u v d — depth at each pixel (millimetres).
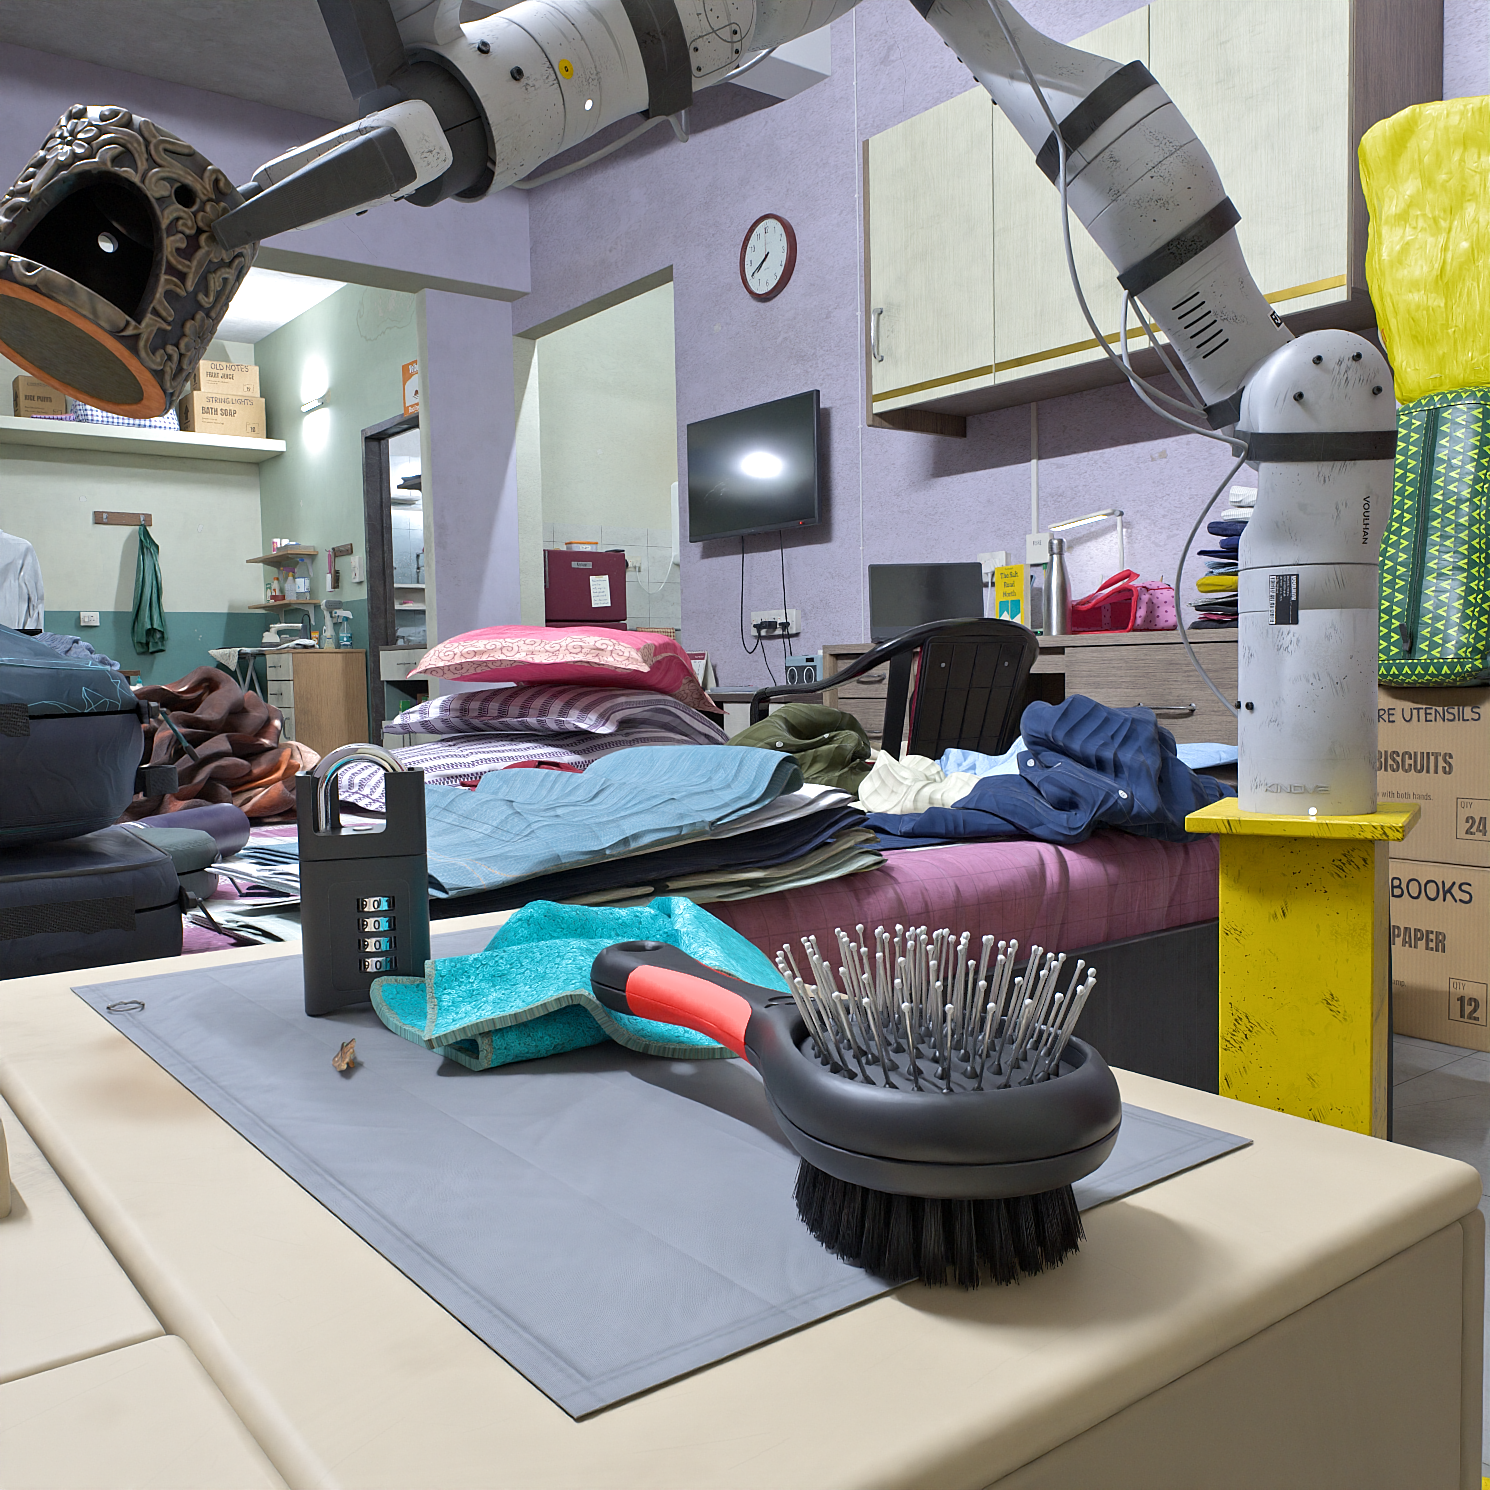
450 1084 441
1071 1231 303
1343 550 902
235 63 4892
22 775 798
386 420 7292
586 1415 245
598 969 446
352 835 531
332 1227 331
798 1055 315
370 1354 269
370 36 614
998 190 3322
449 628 6002
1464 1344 355
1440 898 2390
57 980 613
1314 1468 308
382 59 620
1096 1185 345
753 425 4558
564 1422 243
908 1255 292
